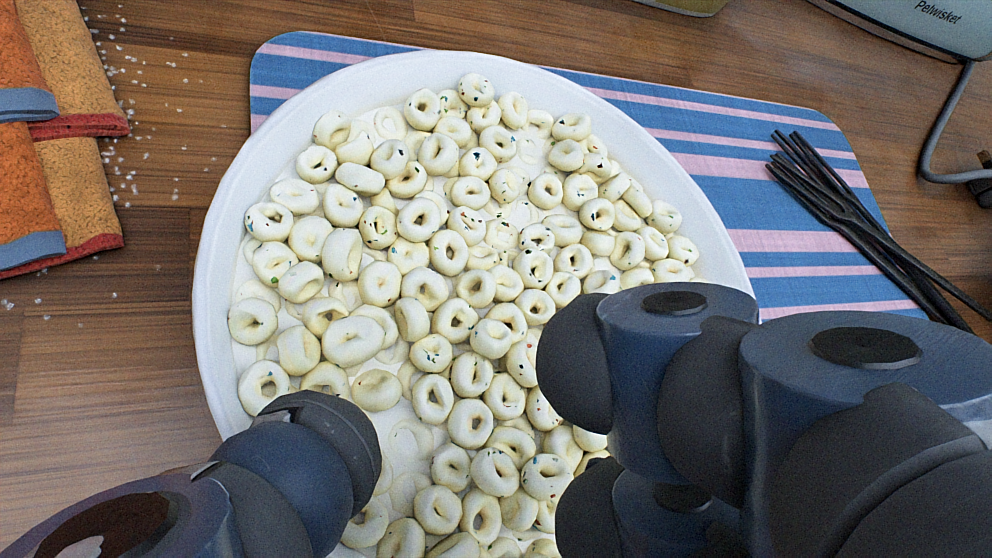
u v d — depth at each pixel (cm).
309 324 13.5
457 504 13.2
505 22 29.0
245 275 14.1
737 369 6.1
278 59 22.5
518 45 28.7
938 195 39.1
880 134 39.3
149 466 16.0
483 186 17.0
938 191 39.3
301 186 14.9
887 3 43.0
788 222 30.7
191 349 17.6
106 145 19.1
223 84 21.6
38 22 18.2
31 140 16.9
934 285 34.5
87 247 17.1
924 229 36.6
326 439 9.2
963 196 40.4
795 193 31.4
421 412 13.9
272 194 14.7
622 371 7.4
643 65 32.0
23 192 16.4
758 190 30.8
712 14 36.4
